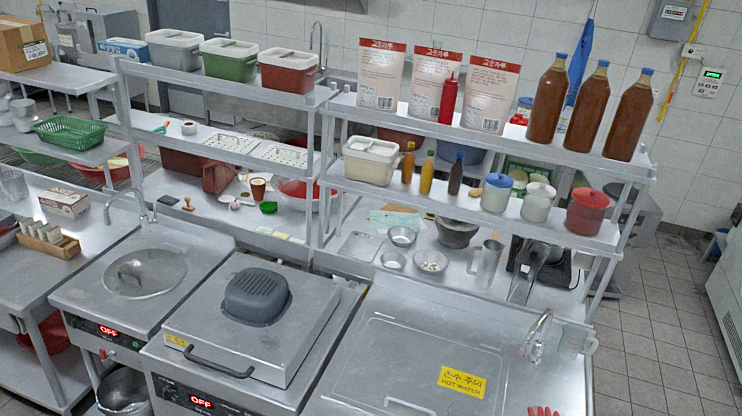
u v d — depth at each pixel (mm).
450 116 1782
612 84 3979
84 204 2406
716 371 3020
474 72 1744
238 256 2091
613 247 1751
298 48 4736
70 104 5746
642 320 3373
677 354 3121
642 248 3381
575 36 3902
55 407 2219
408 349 1833
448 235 2368
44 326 2591
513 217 1920
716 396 2851
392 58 1804
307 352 1795
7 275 1998
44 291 1941
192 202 2591
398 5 4240
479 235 2557
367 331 1893
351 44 4544
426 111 1841
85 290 1967
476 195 2021
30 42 1965
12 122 2223
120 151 2145
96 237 2267
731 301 3225
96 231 2306
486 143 1725
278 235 2403
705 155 3995
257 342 1698
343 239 2424
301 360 1750
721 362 3091
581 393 1742
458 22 4146
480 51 4200
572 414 1663
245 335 1720
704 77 3693
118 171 2749
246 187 2771
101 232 2303
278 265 2063
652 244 4217
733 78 3672
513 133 1830
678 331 3306
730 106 3767
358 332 1885
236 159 2126
